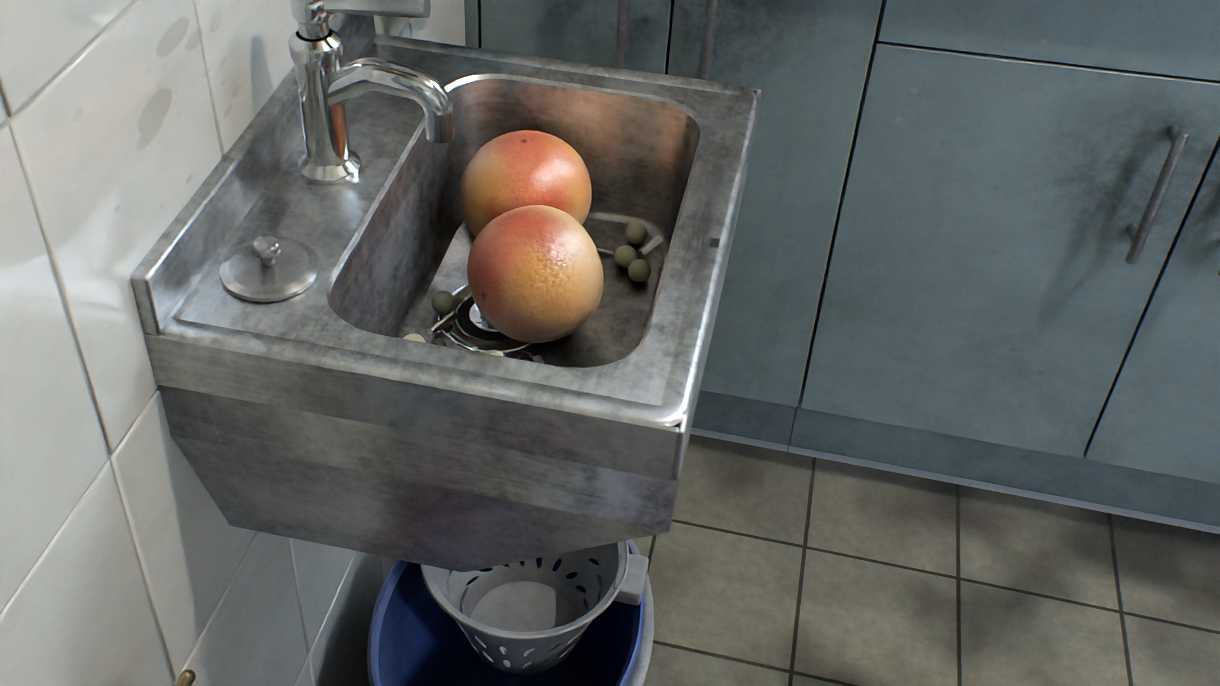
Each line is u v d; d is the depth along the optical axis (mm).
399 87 923
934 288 1574
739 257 1611
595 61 1481
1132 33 1324
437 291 1080
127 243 810
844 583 1718
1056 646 1656
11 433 722
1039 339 1587
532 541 931
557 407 808
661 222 1144
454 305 1049
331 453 889
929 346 1632
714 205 973
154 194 833
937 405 1690
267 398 864
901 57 1394
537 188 1044
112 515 853
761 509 1810
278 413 874
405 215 1029
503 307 980
